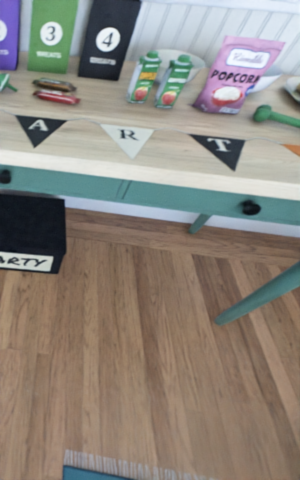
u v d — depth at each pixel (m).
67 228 1.466
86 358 1.062
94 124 0.685
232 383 1.019
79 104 0.747
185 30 0.887
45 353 1.070
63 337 1.110
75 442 0.897
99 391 0.992
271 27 0.849
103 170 0.610
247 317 1.181
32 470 0.851
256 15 0.834
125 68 0.910
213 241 1.436
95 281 1.273
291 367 1.059
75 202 1.525
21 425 0.922
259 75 0.656
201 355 1.078
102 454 0.880
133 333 1.127
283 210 0.662
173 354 1.078
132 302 1.212
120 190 0.695
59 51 0.820
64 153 0.607
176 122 0.703
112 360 1.059
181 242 1.427
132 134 0.659
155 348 1.091
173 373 1.035
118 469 0.858
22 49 1.001
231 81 0.672
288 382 1.026
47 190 0.733
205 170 0.584
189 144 0.643
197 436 0.916
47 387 0.996
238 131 0.684
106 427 0.925
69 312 1.176
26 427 0.919
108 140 0.643
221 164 0.598
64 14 0.749
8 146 0.617
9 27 0.783
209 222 1.483
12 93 0.777
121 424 0.931
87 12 0.892
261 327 1.155
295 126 0.683
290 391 1.007
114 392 0.991
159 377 1.025
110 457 0.875
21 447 0.885
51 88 0.788
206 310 1.196
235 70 0.657
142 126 0.686
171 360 1.064
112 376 1.024
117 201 0.724
